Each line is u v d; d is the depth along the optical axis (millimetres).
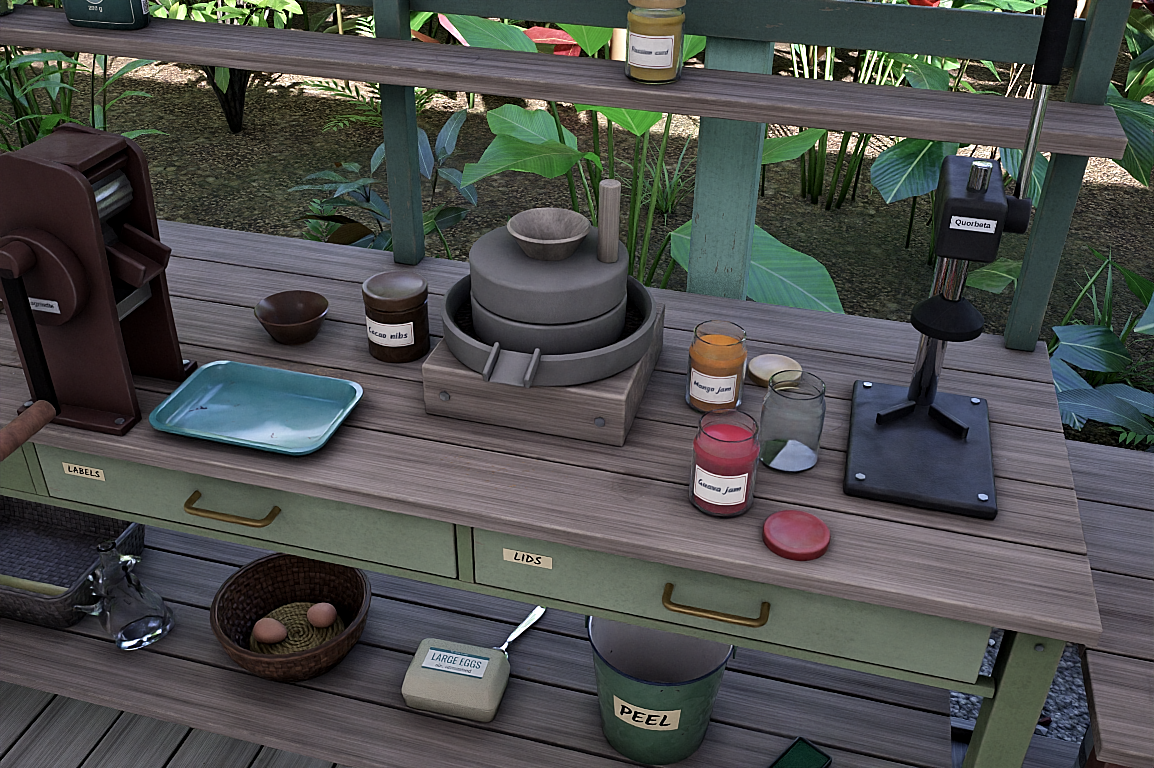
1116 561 1404
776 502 1240
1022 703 1185
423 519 1282
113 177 1261
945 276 1286
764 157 3191
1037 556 1170
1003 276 3071
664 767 1647
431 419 1370
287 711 1724
